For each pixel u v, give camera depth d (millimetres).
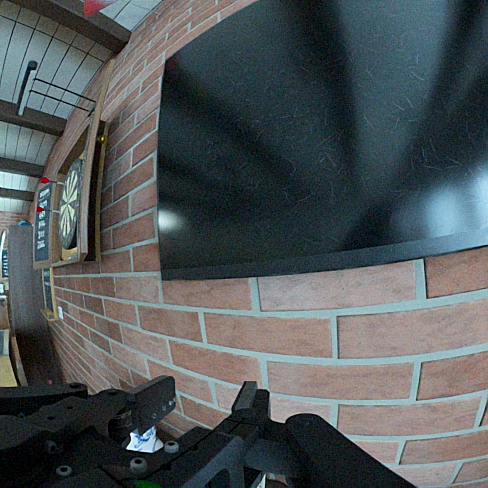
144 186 522
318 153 217
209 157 302
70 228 734
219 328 368
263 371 317
